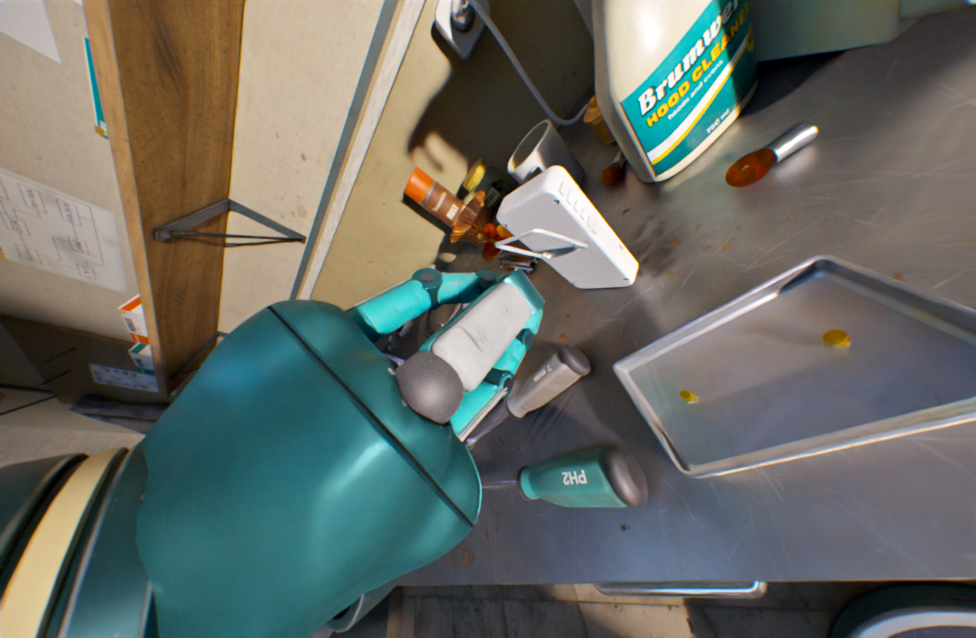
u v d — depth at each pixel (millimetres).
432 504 54
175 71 304
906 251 112
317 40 379
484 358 62
